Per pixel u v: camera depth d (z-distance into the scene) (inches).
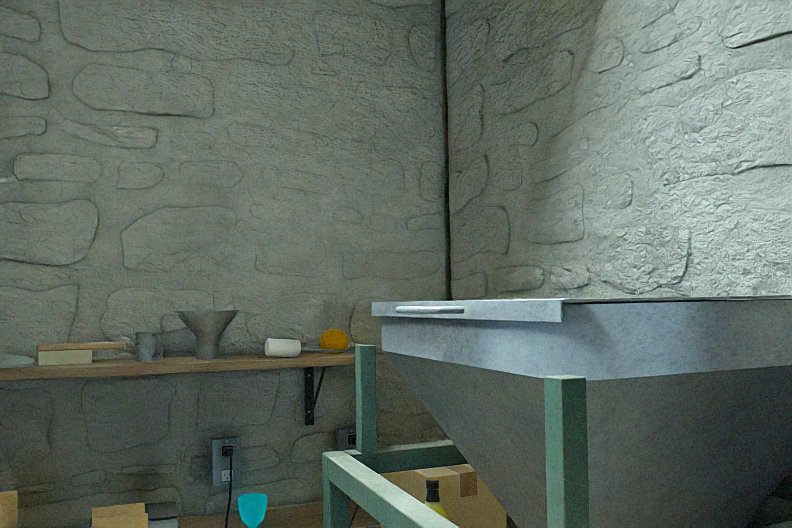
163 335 75.60
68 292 72.27
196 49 78.71
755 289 45.35
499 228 76.76
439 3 91.32
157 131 76.62
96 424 72.50
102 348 68.12
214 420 77.13
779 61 43.89
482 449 40.84
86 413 72.27
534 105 70.87
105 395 72.96
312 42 84.26
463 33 85.25
